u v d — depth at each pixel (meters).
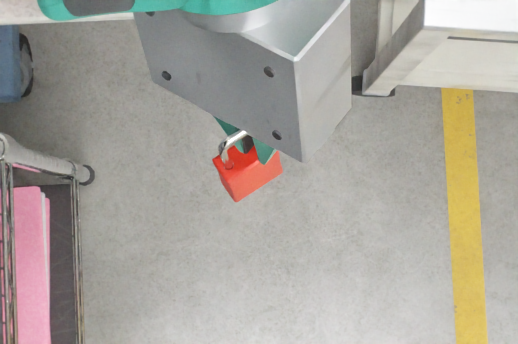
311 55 0.447
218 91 0.504
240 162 0.585
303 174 1.522
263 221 1.517
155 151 1.520
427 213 1.522
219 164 0.586
